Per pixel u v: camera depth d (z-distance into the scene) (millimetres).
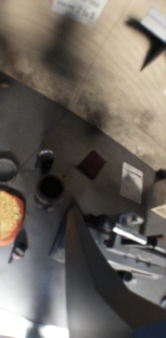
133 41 299
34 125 459
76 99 513
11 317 222
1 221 294
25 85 515
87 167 478
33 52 395
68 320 56
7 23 311
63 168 445
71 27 307
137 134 548
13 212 316
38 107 498
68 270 71
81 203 425
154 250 303
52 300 274
